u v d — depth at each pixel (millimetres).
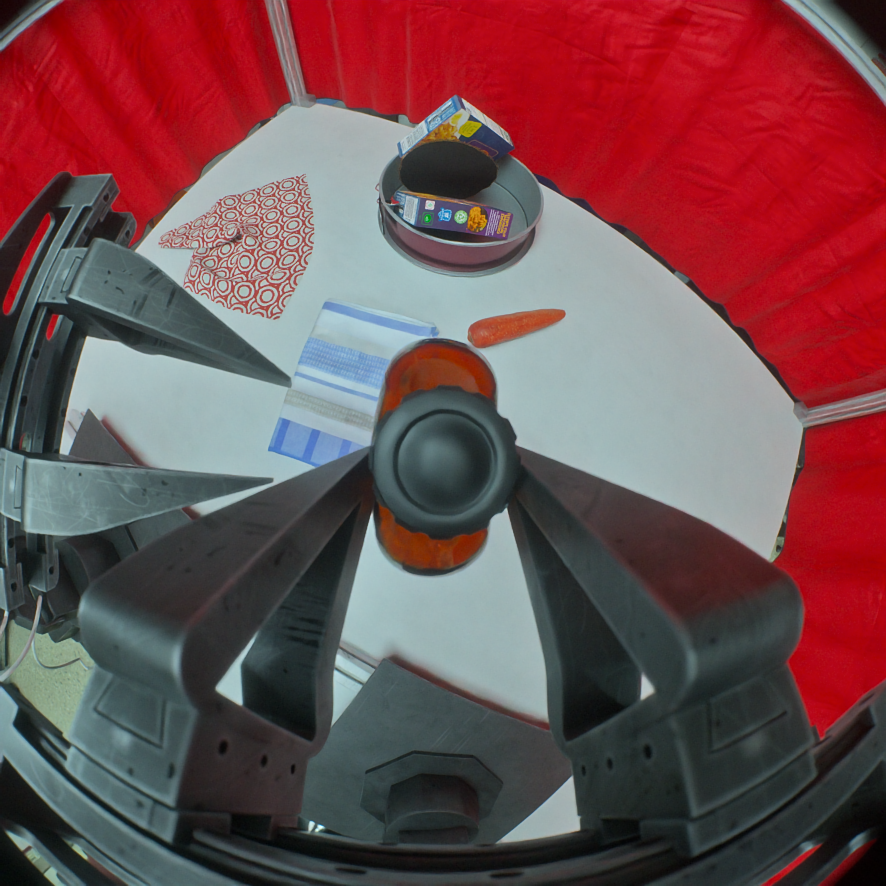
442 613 432
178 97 317
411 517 69
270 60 396
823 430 448
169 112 326
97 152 264
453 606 434
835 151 118
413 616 430
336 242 487
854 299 249
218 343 85
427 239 427
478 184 450
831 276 267
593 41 226
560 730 50
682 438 480
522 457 78
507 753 365
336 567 70
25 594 197
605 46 225
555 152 460
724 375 501
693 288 1094
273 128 520
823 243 246
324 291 475
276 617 62
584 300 497
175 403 444
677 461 475
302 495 60
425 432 69
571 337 487
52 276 57
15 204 176
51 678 912
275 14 270
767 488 482
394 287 481
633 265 514
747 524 471
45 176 202
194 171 473
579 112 359
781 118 149
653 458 473
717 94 192
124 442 432
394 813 284
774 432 497
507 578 442
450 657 425
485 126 363
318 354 449
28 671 883
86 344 445
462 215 376
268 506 55
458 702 374
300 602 65
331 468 75
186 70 274
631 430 476
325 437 434
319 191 499
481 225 392
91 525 61
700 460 478
